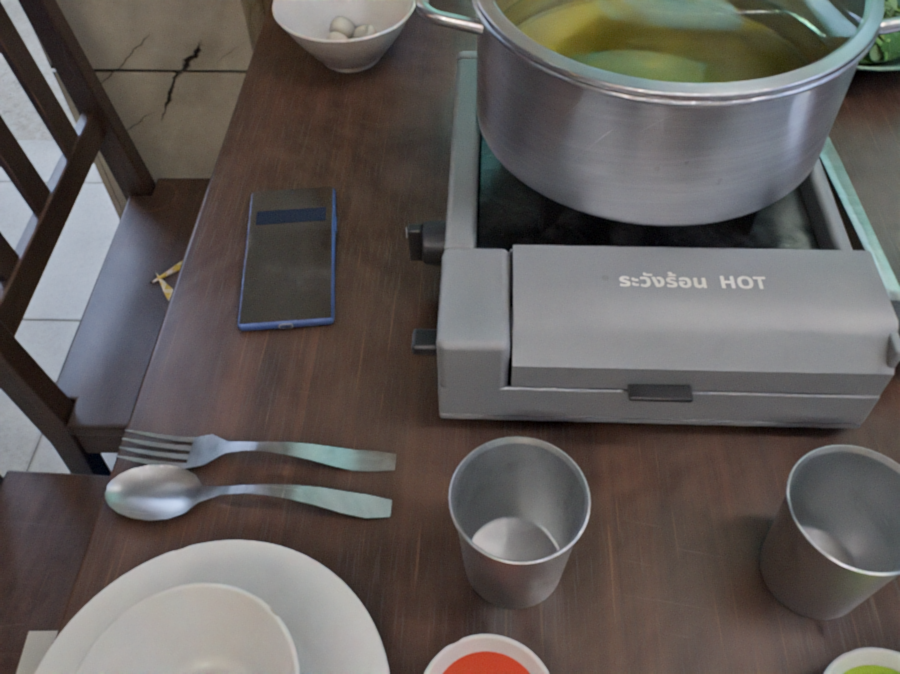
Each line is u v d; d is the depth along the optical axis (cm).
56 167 99.4
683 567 50.6
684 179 50.2
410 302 64.3
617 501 53.4
